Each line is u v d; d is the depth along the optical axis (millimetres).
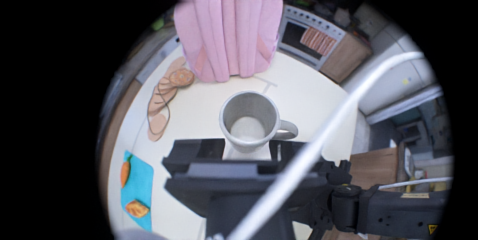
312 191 69
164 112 256
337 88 395
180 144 65
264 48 224
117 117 217
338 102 383
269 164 66
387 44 434
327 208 219
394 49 393
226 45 179
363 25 580
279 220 55
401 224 66
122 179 157
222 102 299
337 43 800
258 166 66
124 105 244
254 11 103
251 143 134
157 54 285
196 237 239
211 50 169
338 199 162
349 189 169
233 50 201
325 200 225
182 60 276
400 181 423
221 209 51
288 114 333
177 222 232
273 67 347
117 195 157
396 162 510
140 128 227
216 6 68
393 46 373
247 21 124
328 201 219
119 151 185
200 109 284
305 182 62
